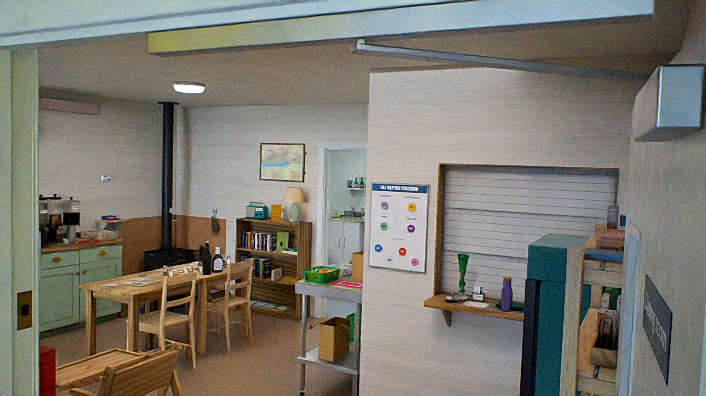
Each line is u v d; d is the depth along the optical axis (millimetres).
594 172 3549
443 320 3918
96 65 4362
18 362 837
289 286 6968
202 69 4390
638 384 896
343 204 10171
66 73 4851
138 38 676
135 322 4654
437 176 3896
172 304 4784
